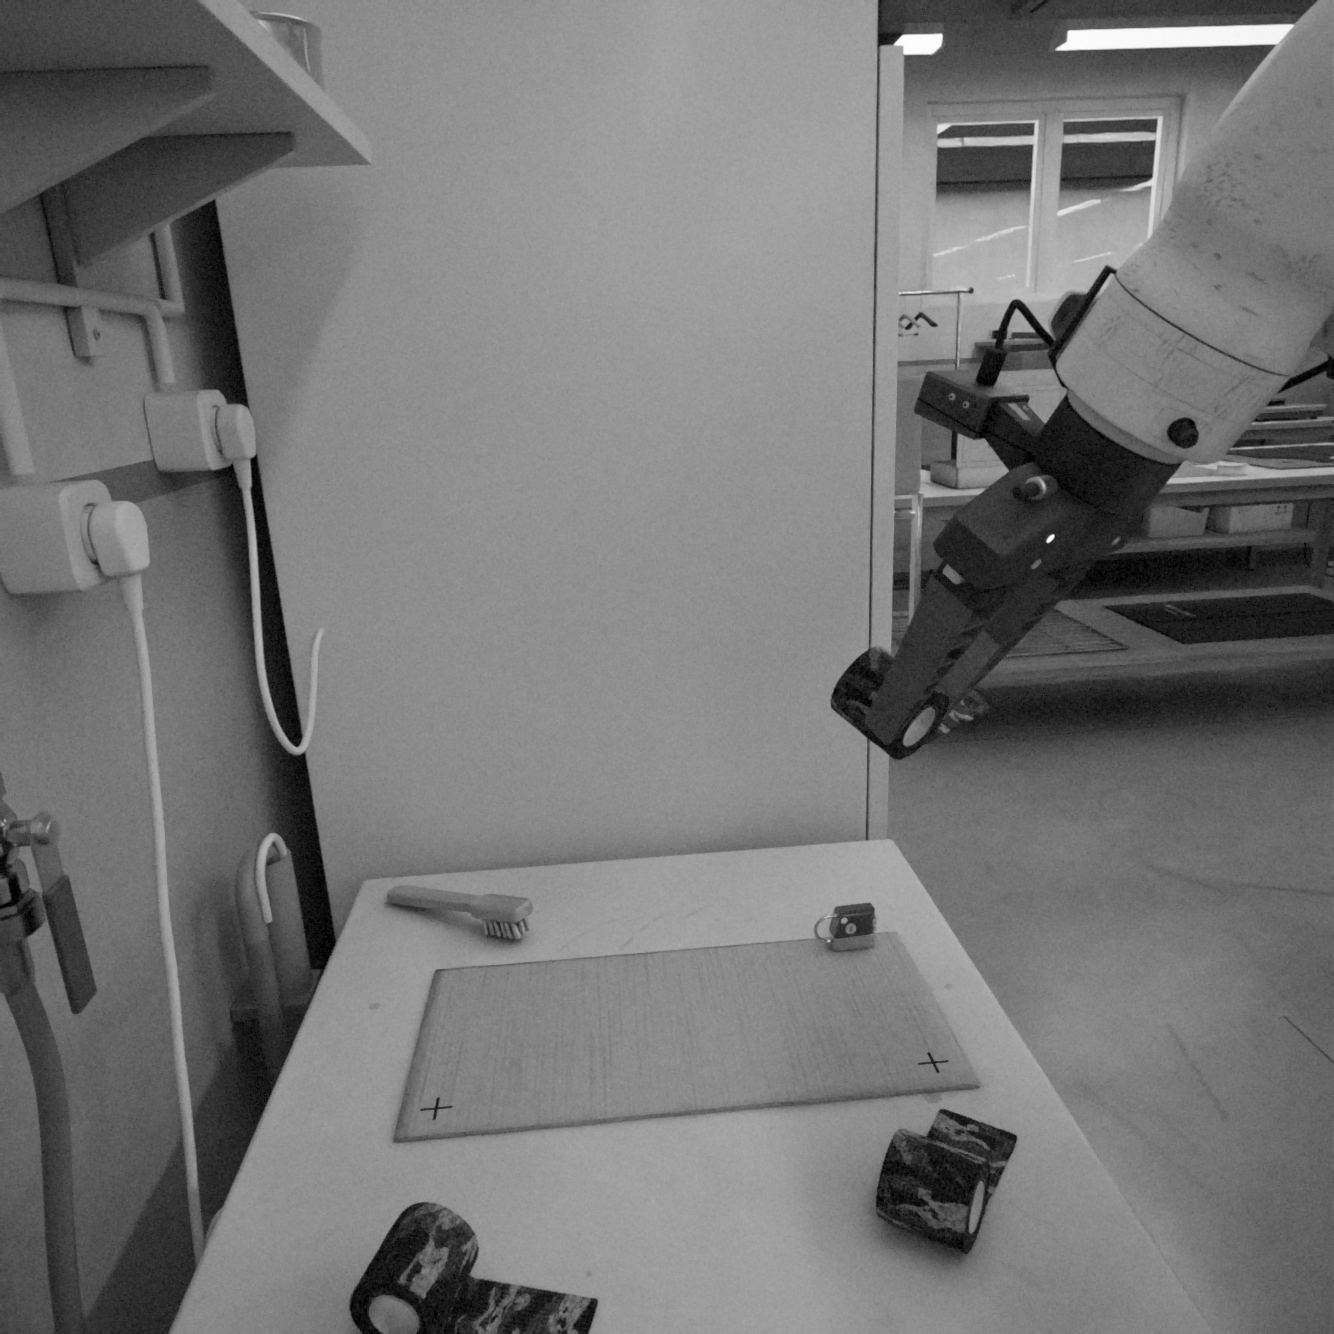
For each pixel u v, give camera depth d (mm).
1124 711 3795
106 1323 673
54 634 666
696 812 1080
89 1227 660
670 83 876
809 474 984
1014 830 2906
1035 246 5491
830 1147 649
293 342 912
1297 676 4090
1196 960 2261
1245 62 5220
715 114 885
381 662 1005
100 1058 688
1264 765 3263
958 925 2442
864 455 983
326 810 1046
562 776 1056
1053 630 3741
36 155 543
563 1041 757
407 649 1004
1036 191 5409
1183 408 431
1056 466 480
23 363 650
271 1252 590
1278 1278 1492
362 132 782
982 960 2298
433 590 988
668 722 1048
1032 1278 551
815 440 975
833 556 1010
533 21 854
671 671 1032
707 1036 755
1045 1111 671
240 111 632
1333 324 450
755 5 863
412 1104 699
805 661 1040
